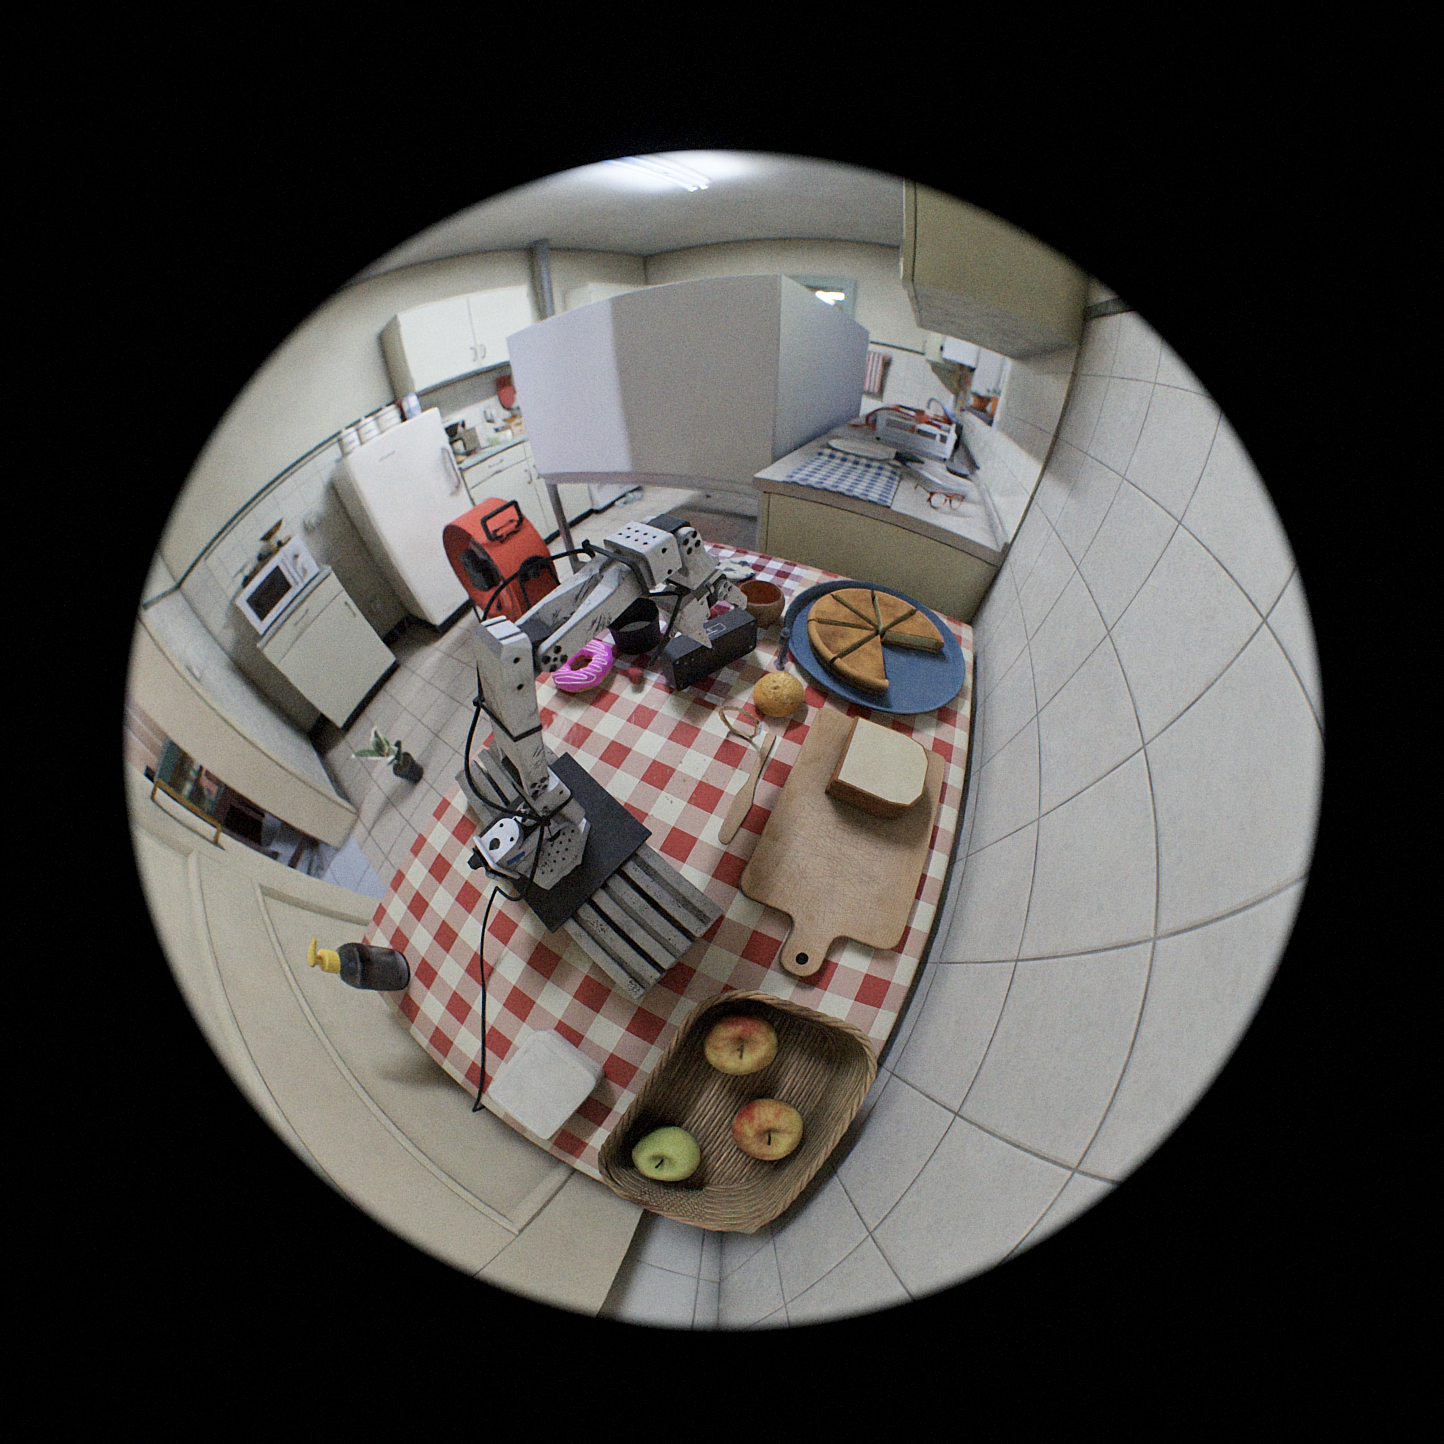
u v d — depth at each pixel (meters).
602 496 2.388
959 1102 0.160
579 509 2.333
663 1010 0.327
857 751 0.421
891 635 0.581
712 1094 0.268
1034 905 0.236
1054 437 0.319
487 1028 0.295
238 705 0.607
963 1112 0.147
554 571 1.402
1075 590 0.300
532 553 1.262
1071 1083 0.082
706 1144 0.230
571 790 0.333
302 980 0.220
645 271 1.394
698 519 2.363
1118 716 0.199
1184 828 0.099
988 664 0.576
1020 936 0.233
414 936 0.345
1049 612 0.367
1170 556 0.122
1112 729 0.205
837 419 1.277
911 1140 0.165
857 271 1.032
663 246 1.035
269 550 0.710
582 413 0.946
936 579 0.722
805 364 0.749
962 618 0.762
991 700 0.520
